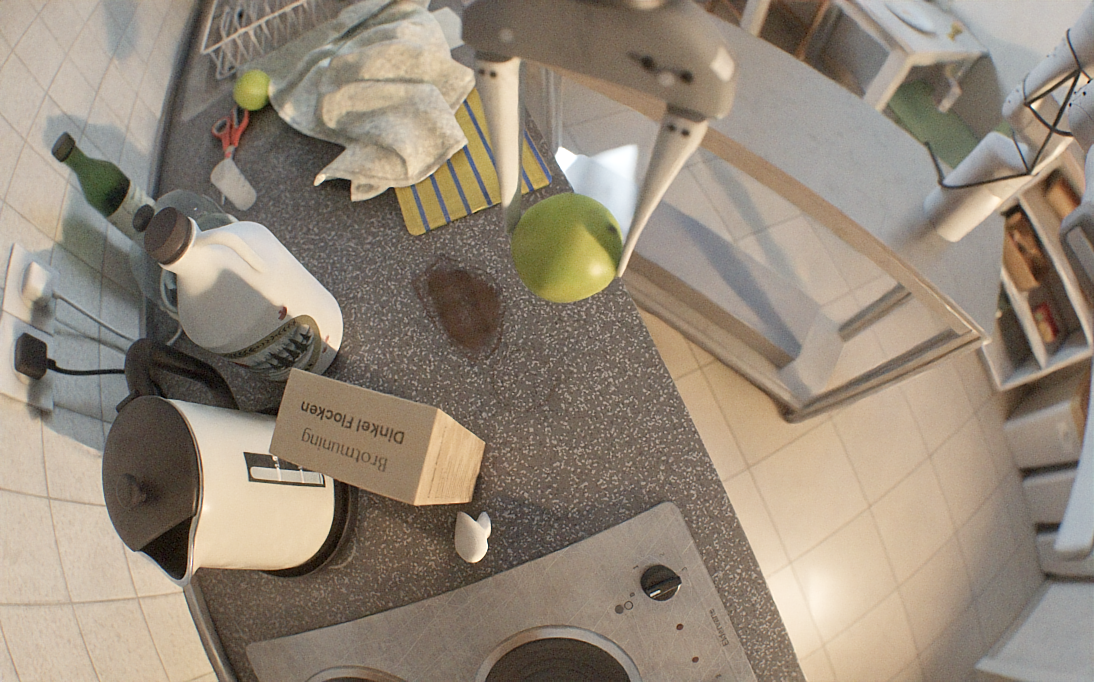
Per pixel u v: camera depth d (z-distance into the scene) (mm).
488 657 381
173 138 602
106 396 365
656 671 383
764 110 690
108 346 392
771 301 1222
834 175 653
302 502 350
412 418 277
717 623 398
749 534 1261
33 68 230
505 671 371
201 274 296
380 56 540
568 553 422
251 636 376
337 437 271
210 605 382
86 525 262
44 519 206
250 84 550
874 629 1139
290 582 403
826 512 1277
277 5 703
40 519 201
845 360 1435
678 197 1614
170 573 215
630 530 430
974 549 1203
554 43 167
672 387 480
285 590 399
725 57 157
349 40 618
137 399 244
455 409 469
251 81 550
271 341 368
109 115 433
